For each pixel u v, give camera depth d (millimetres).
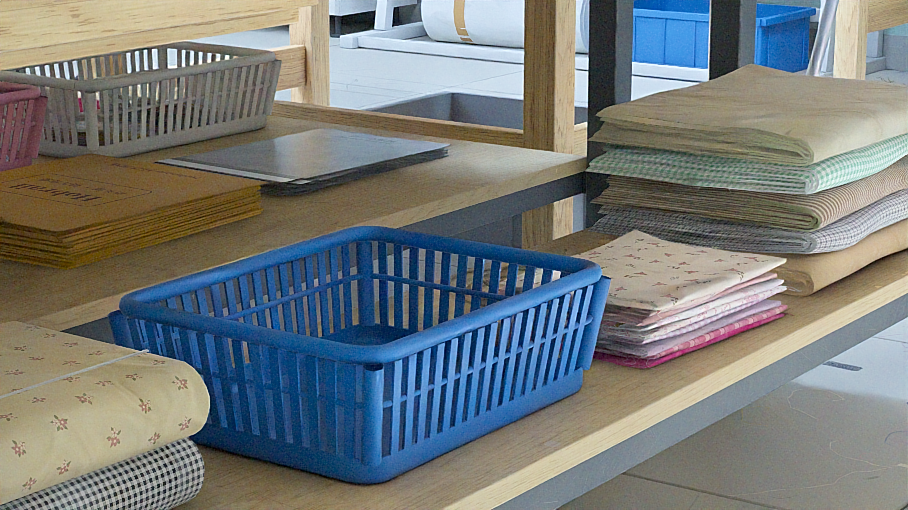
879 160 1912
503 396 1464
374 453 1343
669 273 1702
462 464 1401
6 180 2147
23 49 966
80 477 1237
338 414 1497
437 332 1367
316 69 3519
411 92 4345
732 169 1860
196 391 1277
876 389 2307
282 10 1118
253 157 2393
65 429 1194
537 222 2690
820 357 1795
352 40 4976
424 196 2255
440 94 3252
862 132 1856
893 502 1957
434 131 2774
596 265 1540
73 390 1230
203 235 2069
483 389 1436
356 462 1353
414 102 3195
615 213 1942
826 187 1830
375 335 1677
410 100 3195
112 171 2201
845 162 1845
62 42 959
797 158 1813
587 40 4874
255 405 1518
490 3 4959
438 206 2240
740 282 1709
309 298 1624
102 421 1215
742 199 1867
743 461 2070
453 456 1417
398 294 1662
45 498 1209
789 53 4586
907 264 1957
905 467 2054
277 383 1369
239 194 2143
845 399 2271
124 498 1252
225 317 1541
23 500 1199
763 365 1684
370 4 5227
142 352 1308
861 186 1877
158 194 2088
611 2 2421
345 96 4291
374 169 2367
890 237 1953
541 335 1588
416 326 1653
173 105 2512
